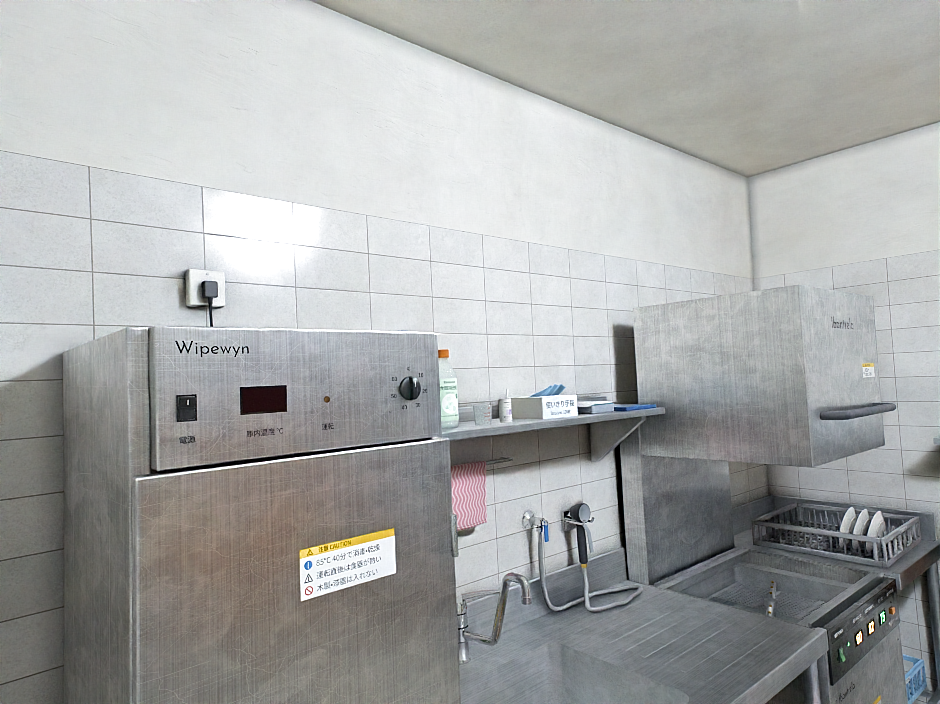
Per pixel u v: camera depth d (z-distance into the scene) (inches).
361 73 62.32
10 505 41.83
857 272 105.59
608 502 84.54
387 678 37.37
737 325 72.54
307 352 35.21
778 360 69.12
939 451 97.55
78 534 39.35
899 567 84.41
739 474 109.76
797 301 67.61
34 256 43.52
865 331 80.37
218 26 53.09
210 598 30.99
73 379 40.68
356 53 62.08
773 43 71.01
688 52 71.76
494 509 70.50
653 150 97.78
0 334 42.03
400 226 64.27
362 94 62.23
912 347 99.96
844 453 72.80
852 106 89.53
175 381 30.51
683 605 74.18
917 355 99.49
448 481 41.39
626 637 65.86
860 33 70.20
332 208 59.10
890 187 102.14
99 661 34.39
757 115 90.53
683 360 77.72
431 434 40.69
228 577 31.61
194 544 30.64
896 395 101.59
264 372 33.48
